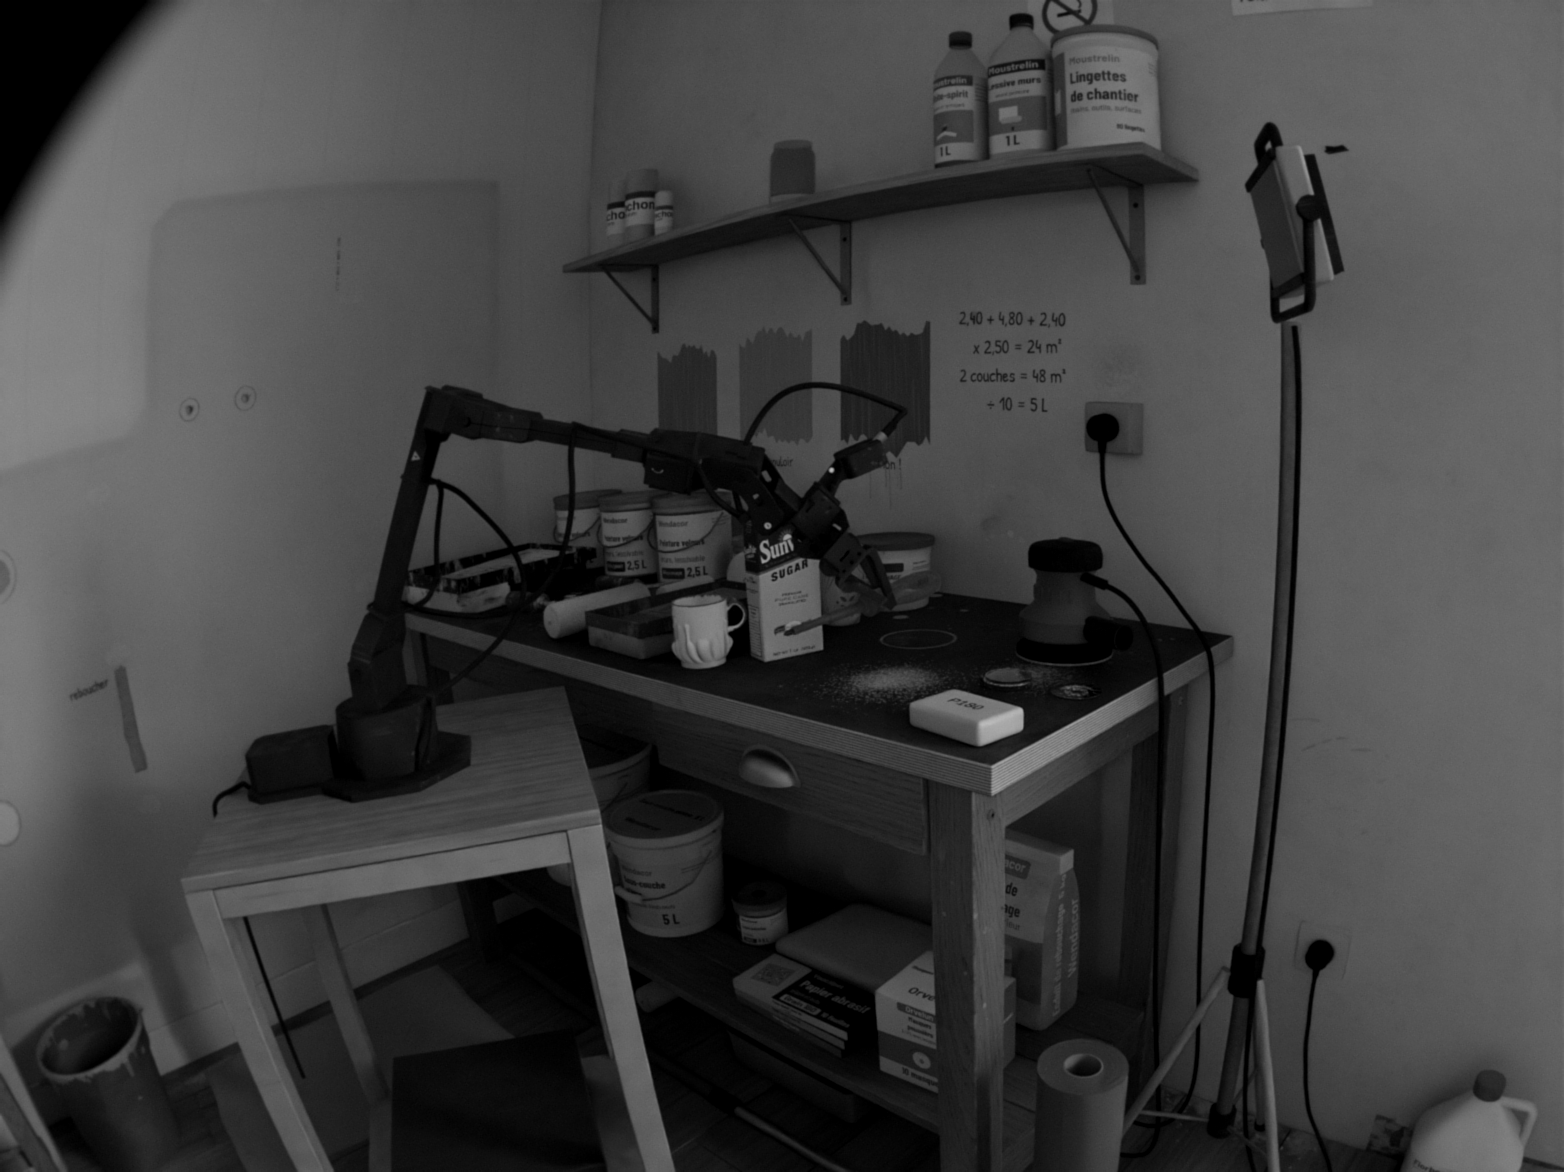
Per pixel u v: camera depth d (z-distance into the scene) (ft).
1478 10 2.913
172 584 4.558
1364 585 4.095
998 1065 3.761
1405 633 4.035
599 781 6.014
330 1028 5.534
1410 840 4.247
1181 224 4.100
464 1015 5.892
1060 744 3.338
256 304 4.594
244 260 4.416
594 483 7.211
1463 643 3.881
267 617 5.197
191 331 4.253
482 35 5.232
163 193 3.734
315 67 4.286
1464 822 4.064
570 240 6.466
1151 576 4.719
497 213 5.893
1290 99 3.588
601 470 7.135
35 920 3.839
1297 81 3.536
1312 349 3.931
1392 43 3.212
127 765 4.432
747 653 4.311
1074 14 4.009
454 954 6.622
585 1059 4.855
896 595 3.566
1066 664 4.051
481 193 5.731
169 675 4.636
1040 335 4.703
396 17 4.614
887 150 4.893
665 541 5.783
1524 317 3.319
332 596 5.586
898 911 6.386
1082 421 4.707
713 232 5.169
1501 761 3.893
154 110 3.418
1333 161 3.584
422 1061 4.187
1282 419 3.346
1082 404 4.680
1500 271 3.317
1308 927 4.645
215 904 2.493
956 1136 3.803
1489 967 4.123
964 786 3.103
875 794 3.507
